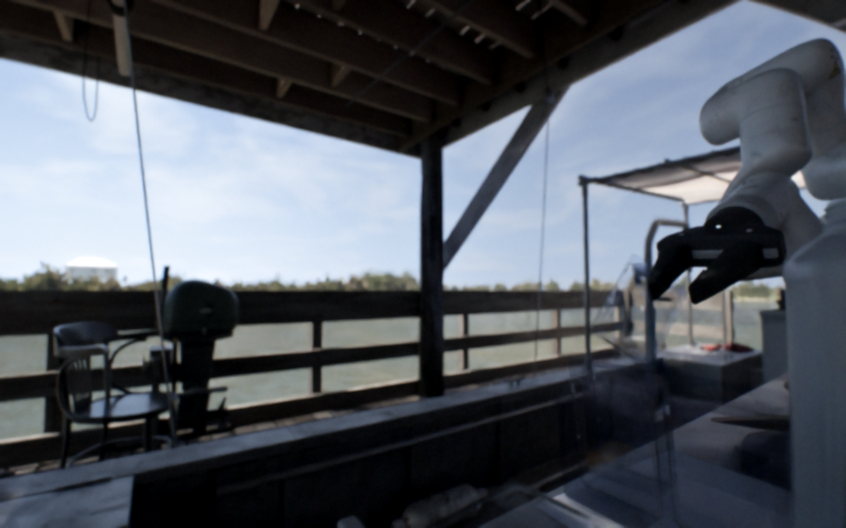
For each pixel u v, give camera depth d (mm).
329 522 1446
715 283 408
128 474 1095
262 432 1429
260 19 2201
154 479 1126
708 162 2288
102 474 1090
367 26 2201
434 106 3432
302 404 3009
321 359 3112
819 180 664
